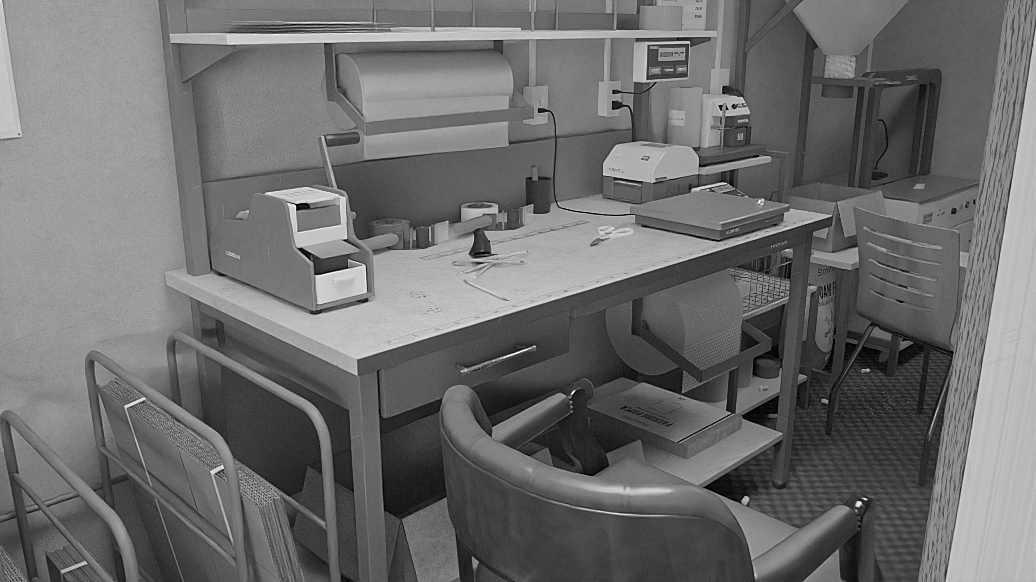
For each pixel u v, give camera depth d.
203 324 2.015
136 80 1.898
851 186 3.785
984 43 3.968
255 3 2.049
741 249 2.297
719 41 3.344
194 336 2.044
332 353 1.552
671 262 2.105
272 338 1.776
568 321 1.942
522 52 2.669
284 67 2.134
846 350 4.101
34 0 1.727
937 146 4.208
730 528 1.073
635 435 2.775
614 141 2.932
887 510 2.751
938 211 3.762
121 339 1.994
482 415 1.382
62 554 1.798
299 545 2.205
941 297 2.782
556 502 1.091
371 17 2.152
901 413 3.438
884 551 2.536
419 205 2.413
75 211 1.866
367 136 1.990
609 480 1.084
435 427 2.370
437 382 1.705
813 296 3.345
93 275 1.921
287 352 1.743
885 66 4.306
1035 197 0.480
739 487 2.889
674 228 2.379
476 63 2.190
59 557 1.795
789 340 2.738
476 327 1.680
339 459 2.151
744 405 3.169
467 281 1.923
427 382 1.687
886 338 3.811
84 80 1.824
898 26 4.223
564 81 2.821
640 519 1.056
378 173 2.296
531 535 1.133
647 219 2.438
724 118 3.046
